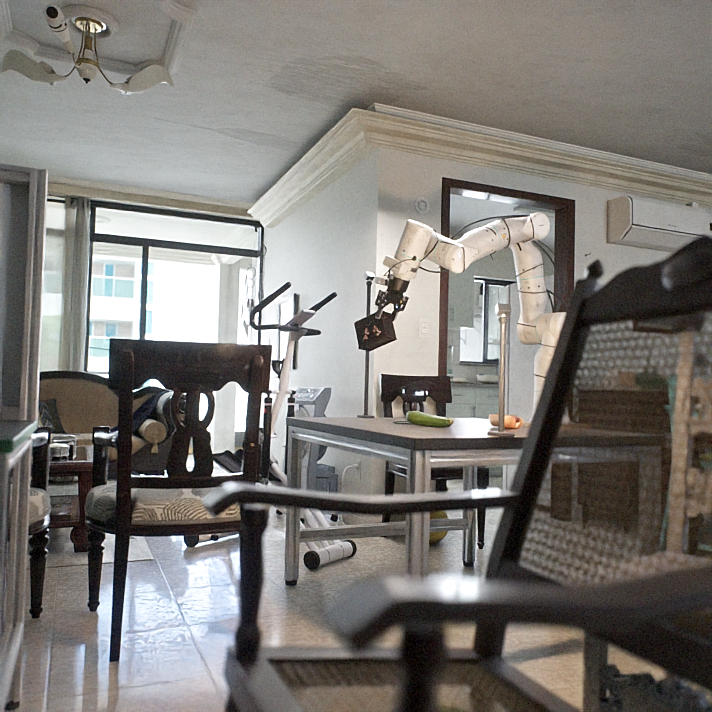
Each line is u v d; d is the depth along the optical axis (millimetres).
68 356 5378
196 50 3229
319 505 990
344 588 2757
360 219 4064
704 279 957
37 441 2161
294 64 3345
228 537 3625
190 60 3331
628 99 3647
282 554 3288
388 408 3740
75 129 4283
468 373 6965
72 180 5336
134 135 4362
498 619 502
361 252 4030
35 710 1676
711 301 934
